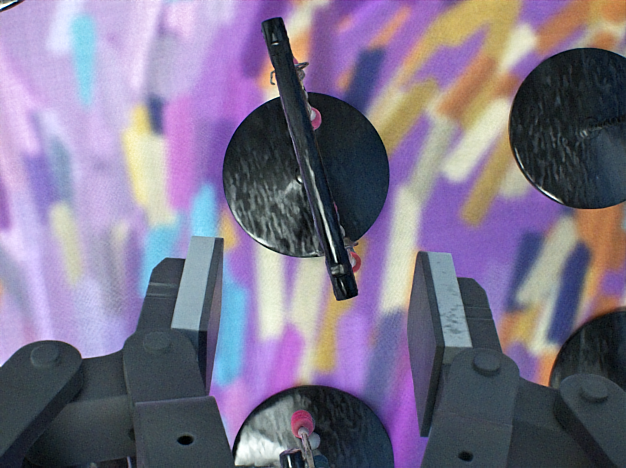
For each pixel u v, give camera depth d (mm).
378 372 349
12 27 344
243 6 346
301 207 343
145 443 140
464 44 347
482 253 349
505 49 348
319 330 349
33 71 345
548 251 349
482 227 349
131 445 170
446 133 348
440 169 348
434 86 347
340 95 347
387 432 350
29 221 346
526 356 350
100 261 347
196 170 347
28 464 168
